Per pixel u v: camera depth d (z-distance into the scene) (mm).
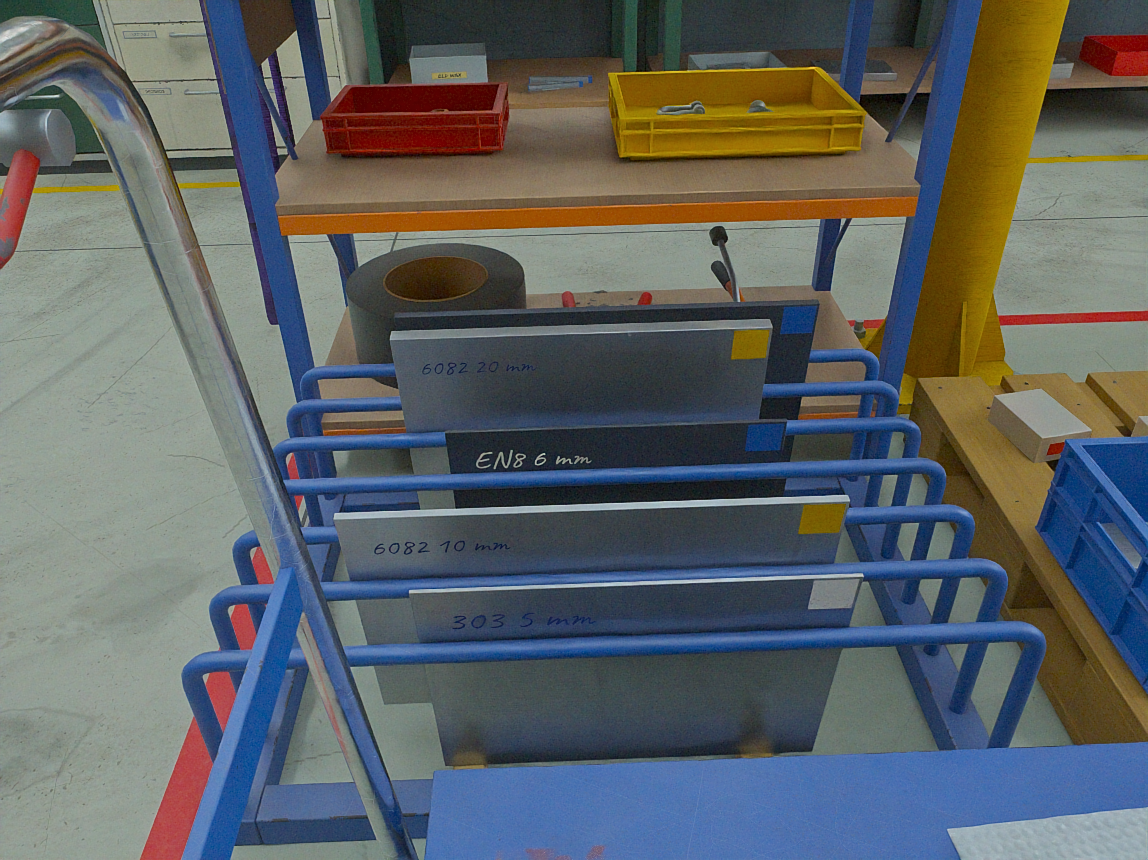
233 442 559
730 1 3542
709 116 1482
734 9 3559
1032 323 2163
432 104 1695
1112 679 1122
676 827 798
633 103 1745
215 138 3099
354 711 712
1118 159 3095
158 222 481
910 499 1638
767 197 1419
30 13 2864
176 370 2062
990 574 1055
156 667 1352
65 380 2035
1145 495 1287
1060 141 3265
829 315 1920
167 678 1335
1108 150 3175
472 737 1105
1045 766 841
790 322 1317
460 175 1494
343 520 992
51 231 2753
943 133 1370
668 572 1051
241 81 1296
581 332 1200
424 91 1682
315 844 1118
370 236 2674
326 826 1100
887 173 1462
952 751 856
